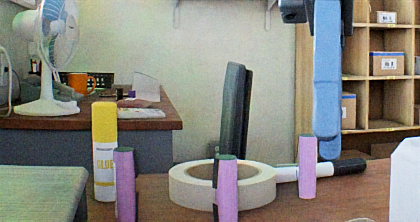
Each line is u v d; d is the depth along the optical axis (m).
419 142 0.142
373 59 2.748
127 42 2.589
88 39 2.512
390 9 3.074
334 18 0.337
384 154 2.856
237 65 1.700
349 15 0.390
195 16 2.733
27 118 1.212
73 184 0.281
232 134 1.639
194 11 2.732
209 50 2.752
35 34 1.287
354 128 2.677
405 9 2.900
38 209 0.228
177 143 2.657
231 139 1.639
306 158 0.475
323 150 0.376
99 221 0.374
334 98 0.315
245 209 0.433
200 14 2.744
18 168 0.303
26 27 1.313
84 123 1.252
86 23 2.512
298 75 2.857
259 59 2.855
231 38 2.802
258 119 2.834
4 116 1.186
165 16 2.672
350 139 3.026
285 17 0.396
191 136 2.688
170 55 2.671
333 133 0.304
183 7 2.711
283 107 2.893
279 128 2.877
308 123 2.672
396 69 2.796
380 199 0.470
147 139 1.323
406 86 2.858
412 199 0.134
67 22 1.346
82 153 1.254
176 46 2.686
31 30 1.316
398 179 0.142
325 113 0.310
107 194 0.428
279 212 0.429
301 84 2.802
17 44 1.683
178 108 2.671
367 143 3.067
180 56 2.691
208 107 2.733
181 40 2.698
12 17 1.600
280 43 2.907
